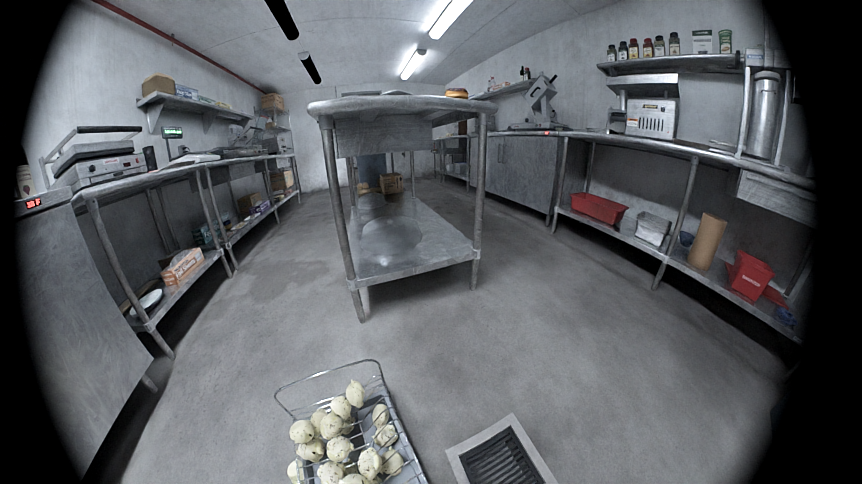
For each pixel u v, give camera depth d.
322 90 3.547
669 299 0.613
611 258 1.124
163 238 0.828
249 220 1.705
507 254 1.355
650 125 0.711
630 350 0.497
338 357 0.699
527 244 1.464
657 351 0.425
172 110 0.851
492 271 1.187
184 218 1.134
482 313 0.886
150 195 0.697
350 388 0.436
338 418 0.366
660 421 0.220
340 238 0.694
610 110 1.035
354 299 0.804
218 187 1.708
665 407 0.242
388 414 0.460
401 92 0.589
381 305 0.982
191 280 0.732
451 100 0.615
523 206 2.385
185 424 0.274
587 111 1.462
